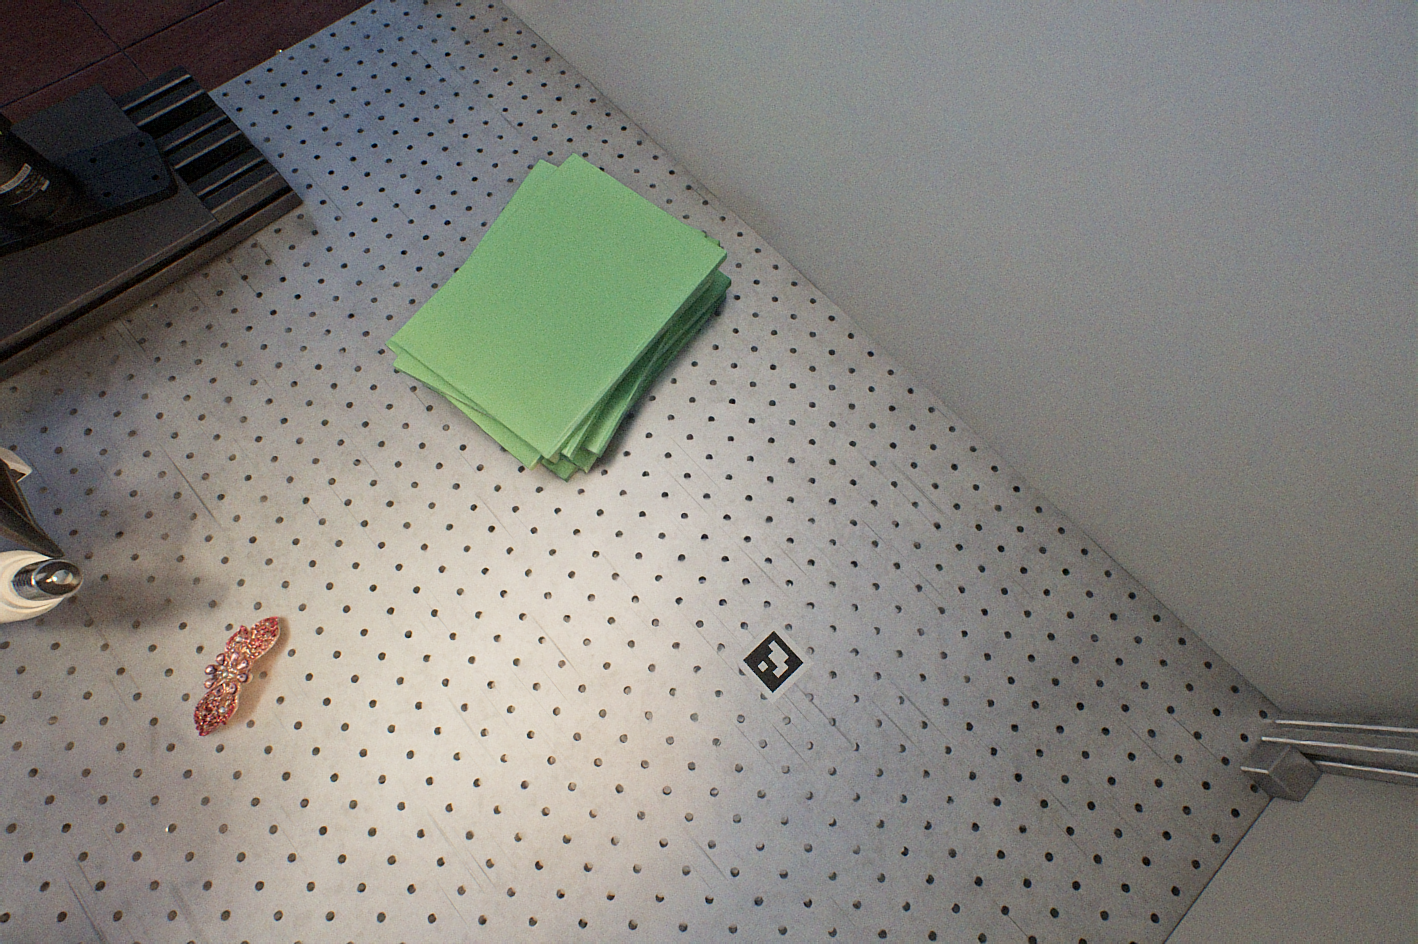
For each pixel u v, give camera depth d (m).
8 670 0.522
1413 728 0.429
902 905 0.494
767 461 0.584
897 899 0.484
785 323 0.626
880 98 0.426
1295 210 0.294
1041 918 0.482
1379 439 0.333
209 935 0.471
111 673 0.522
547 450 0.517
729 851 0.492
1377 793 0.449
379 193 0.662
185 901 0.477
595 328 0.545
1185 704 0.529
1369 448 0.339
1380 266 0.285
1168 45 0.289
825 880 0.487
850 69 0.429
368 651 0.530
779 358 0.615
